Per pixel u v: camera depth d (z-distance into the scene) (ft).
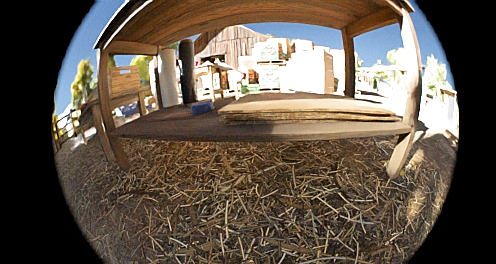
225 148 2.234
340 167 1.454
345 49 1.851
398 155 0.843
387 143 1.722
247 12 1.561
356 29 1.297
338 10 1.098
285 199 1.132
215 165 1.755
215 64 7.712
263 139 0.827
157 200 1.016
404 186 0.677
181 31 1.786
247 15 1.672
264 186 1.339
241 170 1.638
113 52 0.882
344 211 0.827
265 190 1.280
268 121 0.978
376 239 0.380
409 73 0.540
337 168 1.449
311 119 0.955
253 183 1.396
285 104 1.084
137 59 51.367
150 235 0.567
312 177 1.384
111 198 0.722
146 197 1.008
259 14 1.653
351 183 1.135
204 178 1.480
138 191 1.055
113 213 0.540
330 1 0.932
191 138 0.881
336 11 1.149
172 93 2.168
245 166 1.719
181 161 1.834
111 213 0.518
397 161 0.846
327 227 0.731
